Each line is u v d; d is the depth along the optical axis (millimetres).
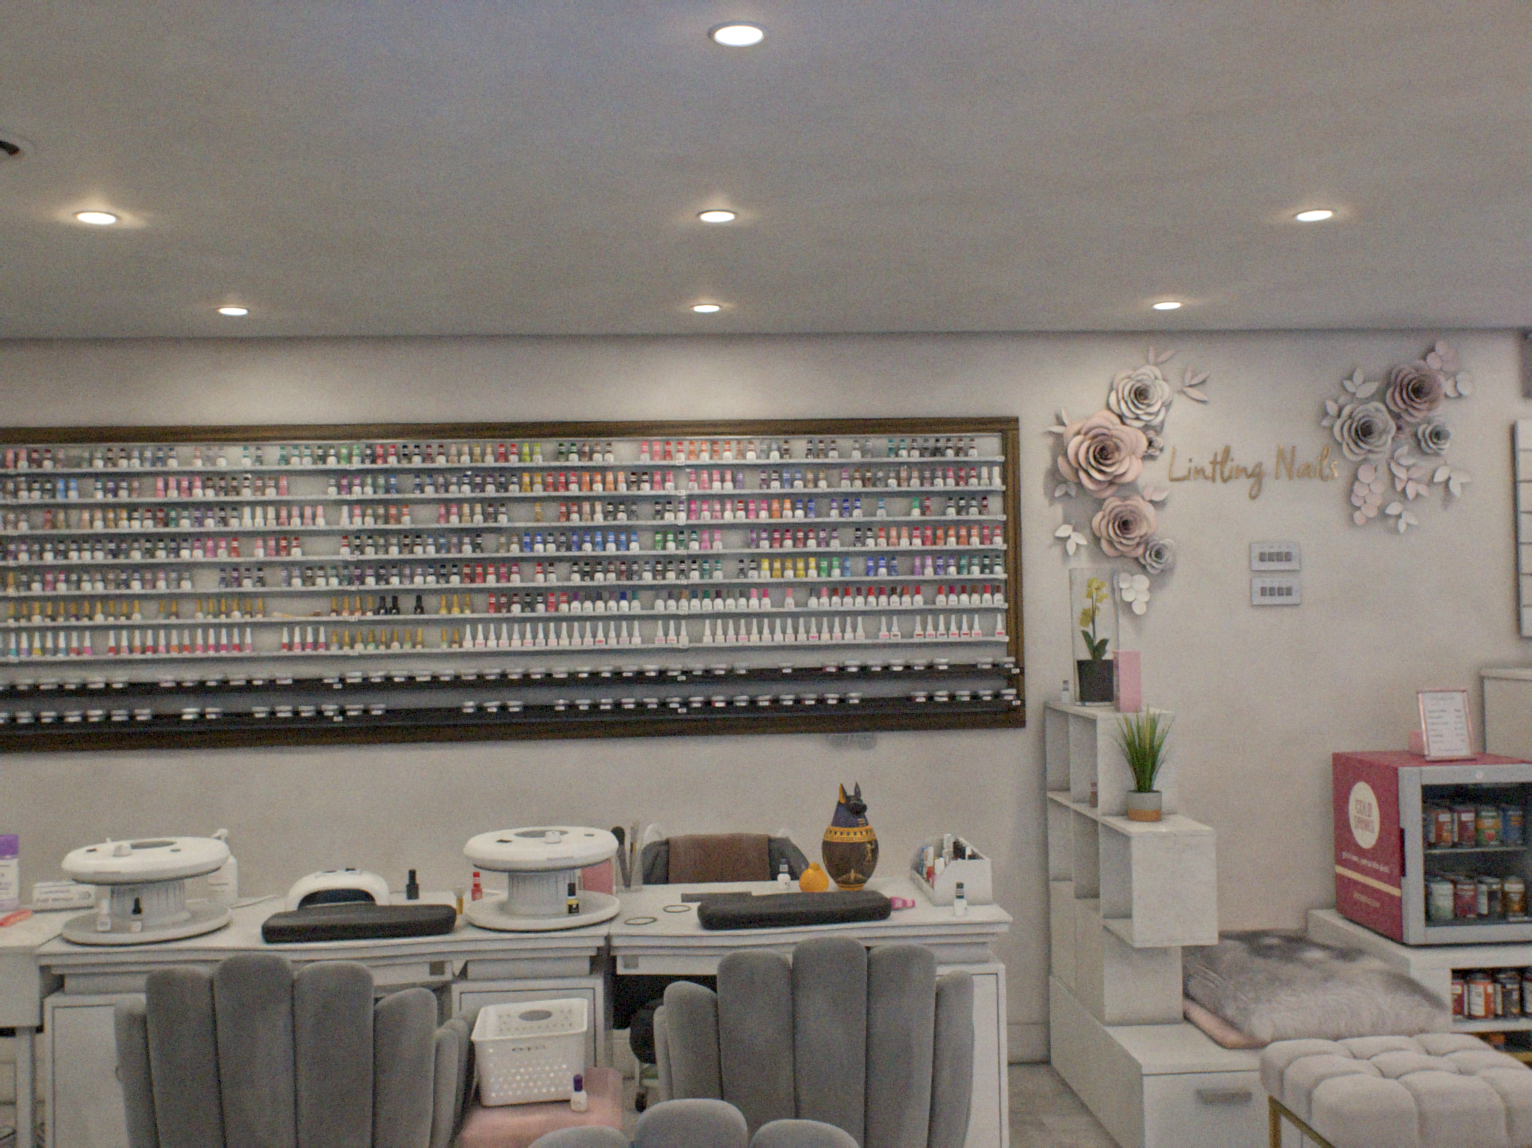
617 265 3657
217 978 2477
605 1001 3242
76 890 3463
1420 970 4016
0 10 2062
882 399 4628
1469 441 4749
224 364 4500
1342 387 4725
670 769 4561
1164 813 4053
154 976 2498
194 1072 2496
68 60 2251
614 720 4545
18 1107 3128
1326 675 4702
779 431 4578
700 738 4569
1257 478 4701
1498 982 4062
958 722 4595
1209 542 4686
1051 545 4653
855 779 4597
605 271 3719
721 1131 1672
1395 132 2725
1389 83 2463
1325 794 4693
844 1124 2553
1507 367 4762
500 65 2305
